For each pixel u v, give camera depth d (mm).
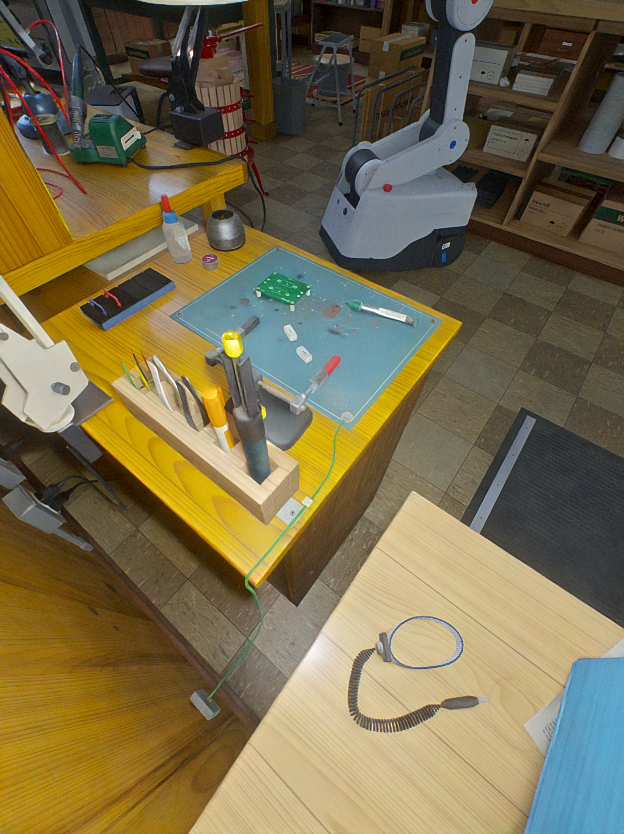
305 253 623
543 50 3000
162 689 557
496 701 354
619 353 1523
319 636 385
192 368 468
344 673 366
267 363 471
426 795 317
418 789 319
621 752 142
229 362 215
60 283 794
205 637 925
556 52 2964
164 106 3268
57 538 809
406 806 313
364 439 409
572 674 192
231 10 2359
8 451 798
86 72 3229
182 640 871
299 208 2212
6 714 268
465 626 391
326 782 321
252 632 932
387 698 355
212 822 306
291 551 445
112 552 1043
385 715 347
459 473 1196
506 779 323
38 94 826
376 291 560
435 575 420
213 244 618
